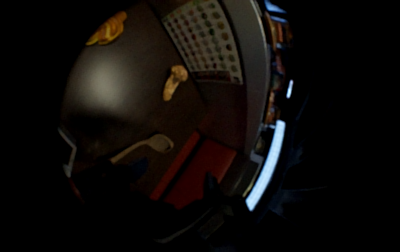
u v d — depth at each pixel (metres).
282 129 5.069
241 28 0.125
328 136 0.619
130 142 0.279
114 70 0.159
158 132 0.368
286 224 0.489
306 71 1.469
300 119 2.788
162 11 0.119
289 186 1.528
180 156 0.971
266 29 0.098
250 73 0.238
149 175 0.381
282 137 4.803
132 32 0.127
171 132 0.423
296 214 0.552
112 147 0.223
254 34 0.122
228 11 0.088
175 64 0.318
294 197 1.125
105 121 0.188
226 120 0.586
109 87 0.169
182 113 0.440
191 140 1.035
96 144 0.169
